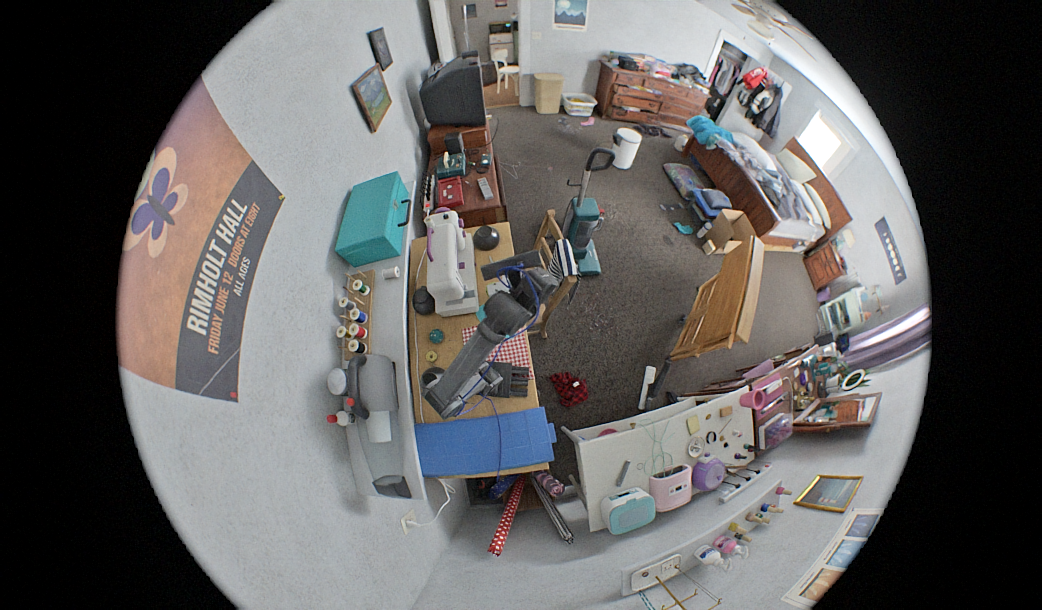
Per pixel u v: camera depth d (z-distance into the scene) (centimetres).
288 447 30.7
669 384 170.4
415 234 132.4
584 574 56.4
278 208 33.8
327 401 48.0
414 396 97.0
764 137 217.7
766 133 196.1
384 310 61.5
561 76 220.8
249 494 15.8
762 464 80.1
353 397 40.6
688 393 162.5
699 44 132.0
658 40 151.1
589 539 80.8
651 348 178.8
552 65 216.9
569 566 63.4
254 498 16.5
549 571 62.0
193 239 11.9
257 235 28.6
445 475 85.7
